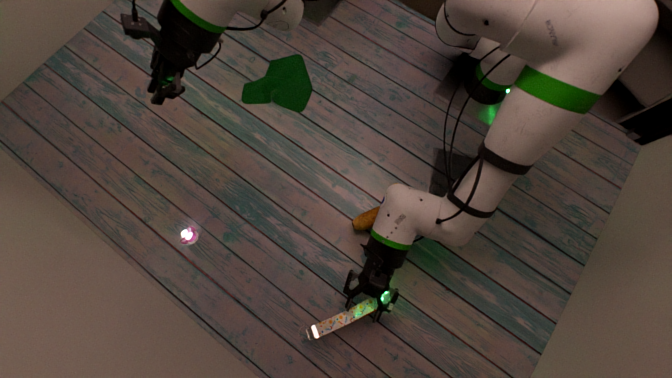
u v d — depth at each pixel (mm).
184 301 807
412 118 947
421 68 996
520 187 883
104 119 956
